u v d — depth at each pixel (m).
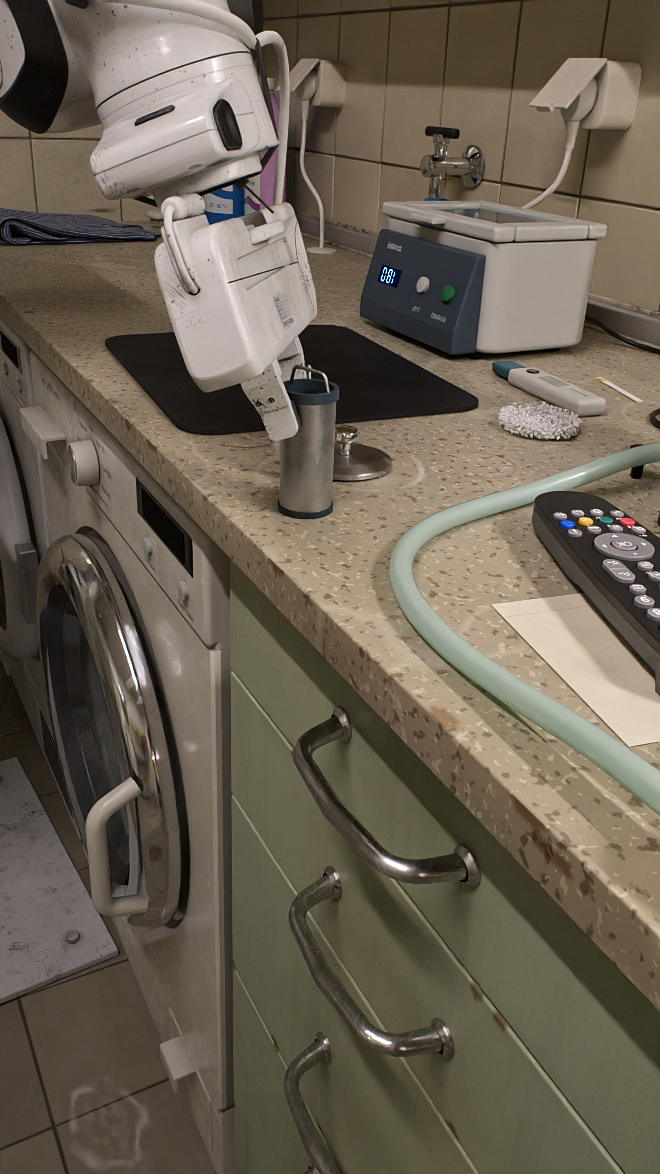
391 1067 0.597
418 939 0.531
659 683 0.431
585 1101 0.416
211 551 0.716
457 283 0.931
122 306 1.119
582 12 1.067
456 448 0.723
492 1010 0.474
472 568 0.542
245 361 0.469
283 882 0.714
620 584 0.478
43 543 1.340
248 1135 0.942
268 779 0.702
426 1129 0.568
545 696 0.397
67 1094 1.190
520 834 0.369
